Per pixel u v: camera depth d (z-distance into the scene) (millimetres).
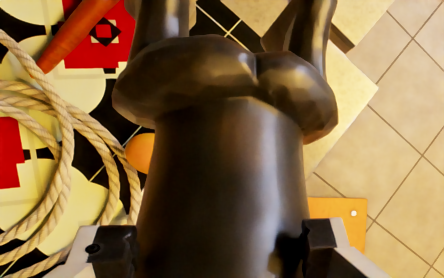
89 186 443
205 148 151
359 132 1399
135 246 134
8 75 411
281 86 160
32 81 419
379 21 1405
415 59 1467
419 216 1508
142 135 430
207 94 152
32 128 414
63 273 110
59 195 425
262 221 149
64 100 425
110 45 443
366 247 1432
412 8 1451
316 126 186
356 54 1379
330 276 149
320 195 1357
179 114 157
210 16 480
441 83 1514
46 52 408
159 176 151
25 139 419
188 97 150
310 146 538
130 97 153
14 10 410
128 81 147
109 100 446
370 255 1439
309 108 172
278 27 218
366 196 1421
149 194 151
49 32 422
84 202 442
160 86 145
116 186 445
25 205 422
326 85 174
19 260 422
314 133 193
